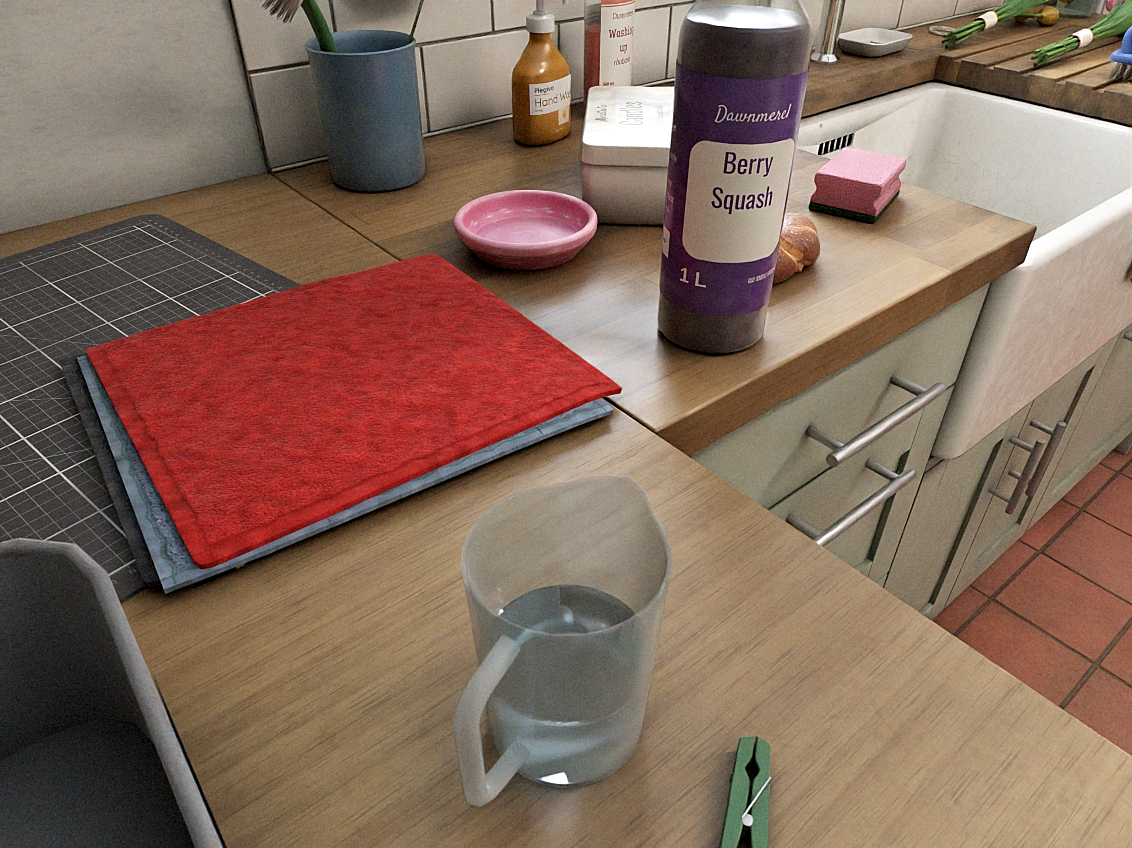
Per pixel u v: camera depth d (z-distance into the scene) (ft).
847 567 1.353
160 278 2.158
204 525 1.337
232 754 1.075
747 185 1.625
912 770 1.064
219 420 1.568
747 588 1.315
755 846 0.951
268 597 1.292
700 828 1.001
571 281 2.176
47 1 2.225
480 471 1.544
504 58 3.212
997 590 5.197
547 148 3.046
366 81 2.453
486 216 2.401
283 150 2.819
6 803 1.000
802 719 1.124
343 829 0.997
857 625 1.256
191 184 2.703
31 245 2.340
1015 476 4.036
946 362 2.735
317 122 2.850
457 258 2.284
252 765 1.063
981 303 2.686
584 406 1.655
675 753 1.082
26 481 1.499
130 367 1.716
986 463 3.800
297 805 1.020
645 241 2.384
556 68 2.948
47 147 2.389
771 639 1.233
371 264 2.251
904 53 4.353
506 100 3.312
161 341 1.801
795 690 1.161
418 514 1.448
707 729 1.111
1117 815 1.015
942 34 4.713
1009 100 4.137
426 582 1.320
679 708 1.137
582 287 2.149
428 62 3.013
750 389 1.819
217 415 1.581
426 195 2.661
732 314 1.807
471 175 2.812
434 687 1.161
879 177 2.475
